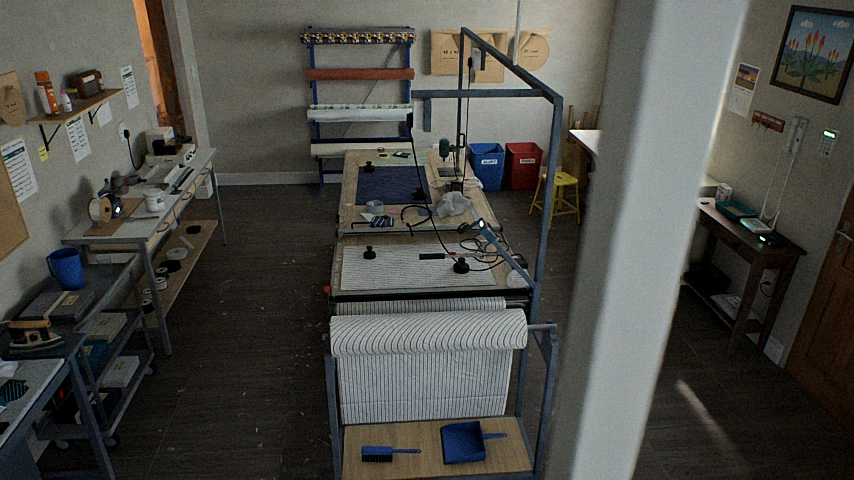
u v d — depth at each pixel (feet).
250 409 10.657
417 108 7.544
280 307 13.756
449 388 8.651
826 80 10.441
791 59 11.293
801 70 11.040
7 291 8.982
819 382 10.876
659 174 0.853
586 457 1.118
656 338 0.996
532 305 8.555
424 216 11.703
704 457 9.717
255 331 12.869
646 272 0.931
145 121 14.644
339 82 19.770
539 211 19.098
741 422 10.459
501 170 20.299
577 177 20.786
